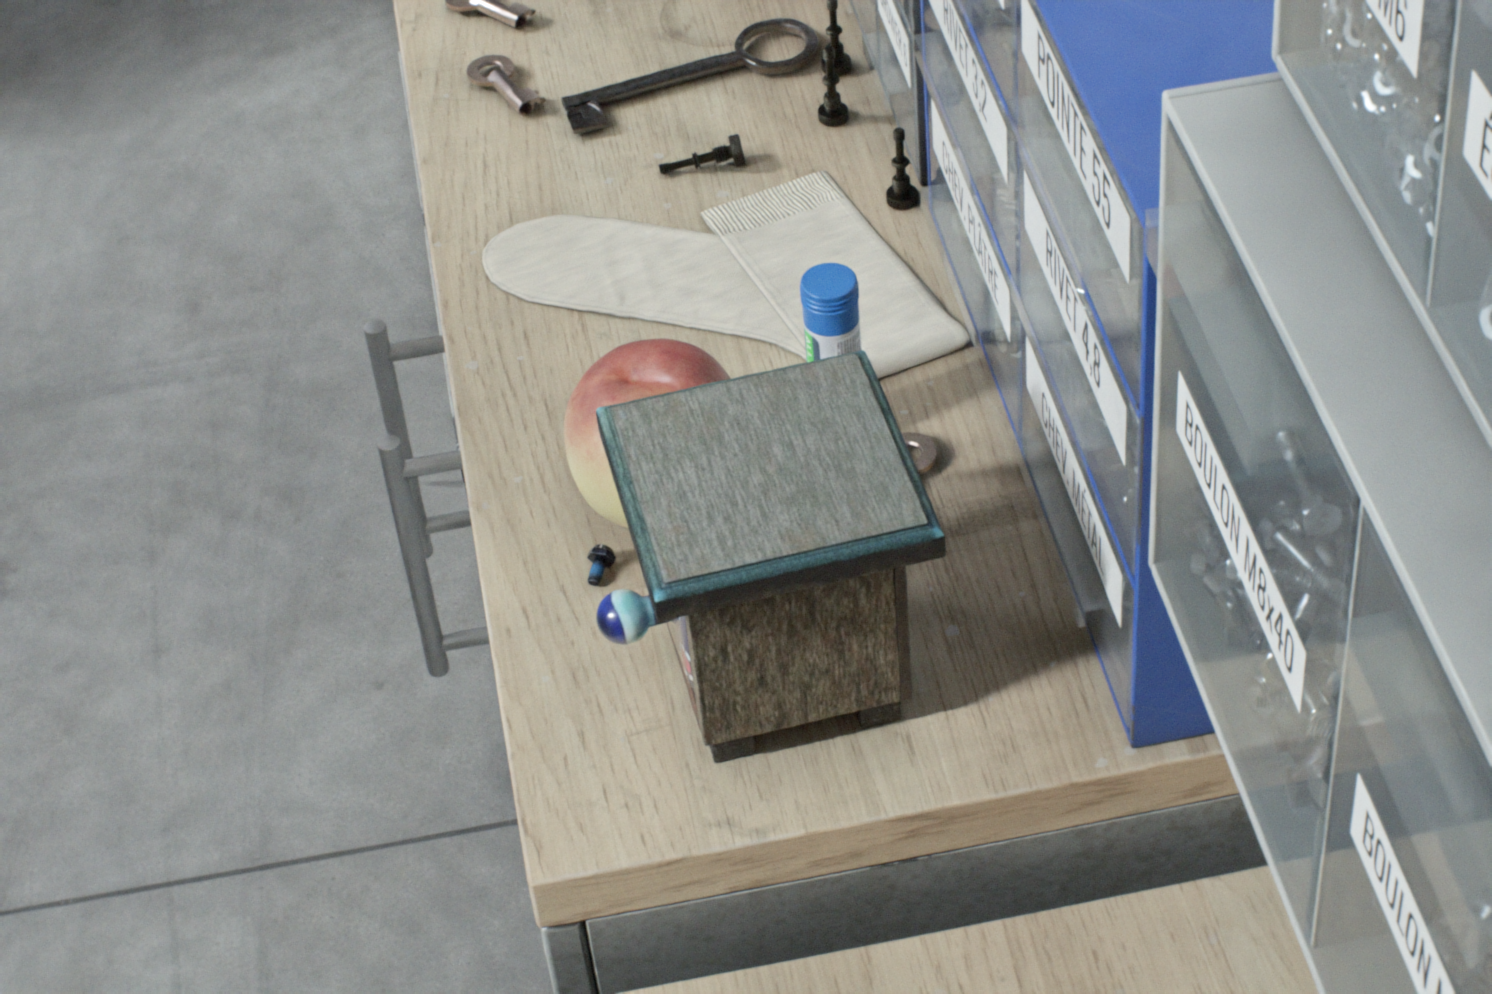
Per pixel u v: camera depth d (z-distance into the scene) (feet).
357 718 7.797
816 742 3.761
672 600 3.436
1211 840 3.812
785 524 3.495
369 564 8.246
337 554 8.289
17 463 8.715
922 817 3.668
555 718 3.833
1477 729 2.130
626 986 3.804
